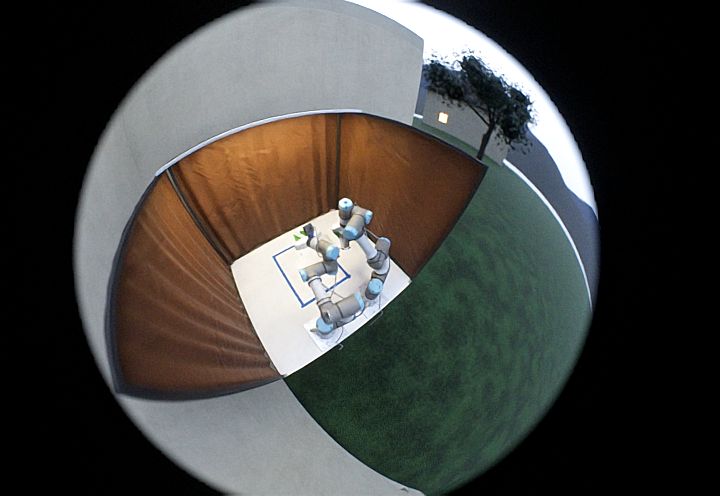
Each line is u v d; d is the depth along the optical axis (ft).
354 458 2.274
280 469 0.688
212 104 1.406
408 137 2.128
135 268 0.580
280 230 4.563
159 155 1.287
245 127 1.606
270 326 3.137
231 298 2.988
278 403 2.660
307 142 3.116
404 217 3.231
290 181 3.600
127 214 0.855
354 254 4.306
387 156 2.778
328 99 2.638
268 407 2.178
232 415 1.185
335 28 0.933
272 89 1.863
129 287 0.448
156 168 1.388
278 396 2.966
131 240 0.601
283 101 2.202
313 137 3.095
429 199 2.539
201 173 2.107
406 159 2.422
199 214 2.615
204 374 0.852
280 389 3.409
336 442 2.812
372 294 3.052
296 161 3.320
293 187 3.777
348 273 3.973
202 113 1.407
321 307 2.067
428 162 2.134
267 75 1.549
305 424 2.704
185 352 0.815
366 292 3.214
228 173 2.525
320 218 5.074
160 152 1.268
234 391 0.958
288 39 0.962
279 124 2.419
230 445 0.624
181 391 0.416
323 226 4.871
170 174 1.561
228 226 3.331
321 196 4.679
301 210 4.480
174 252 1.408
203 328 1.310
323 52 1.523
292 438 1.739
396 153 2.547
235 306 2.905
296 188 3.857
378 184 3.406
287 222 4.468
